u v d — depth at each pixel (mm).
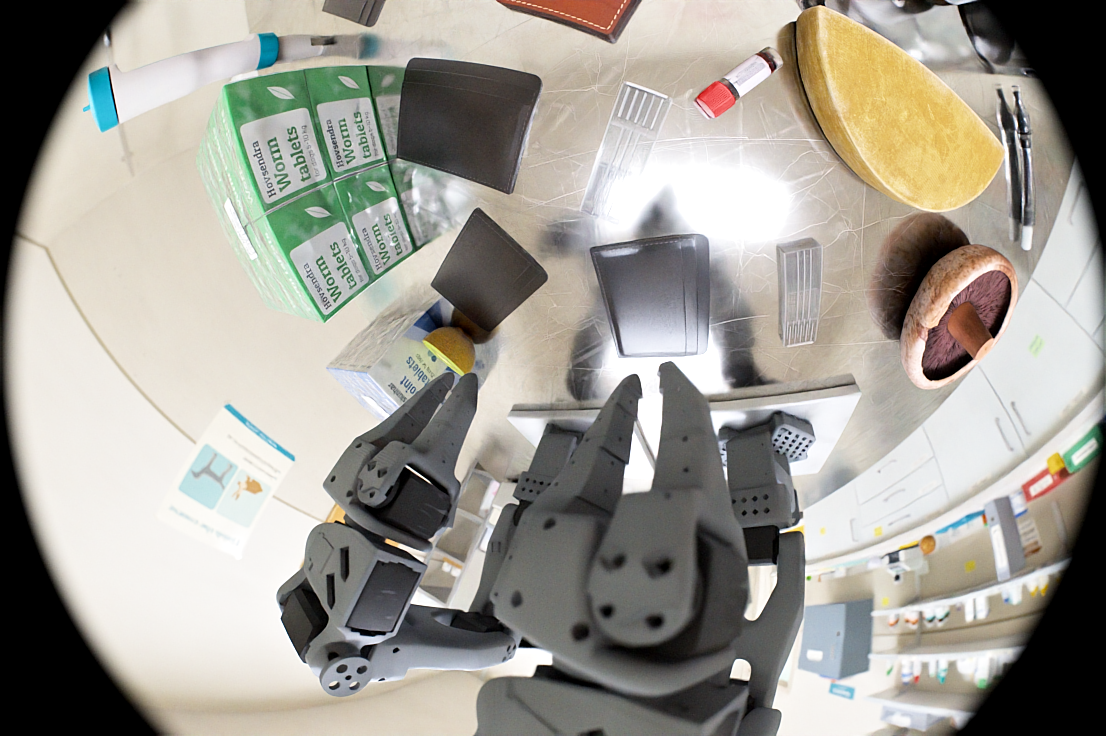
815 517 1163
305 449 899
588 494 79
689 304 169
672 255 150
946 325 67
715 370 203
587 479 81
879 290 103
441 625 108
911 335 85
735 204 118
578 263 178
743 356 183
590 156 127
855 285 111
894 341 115
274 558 629
